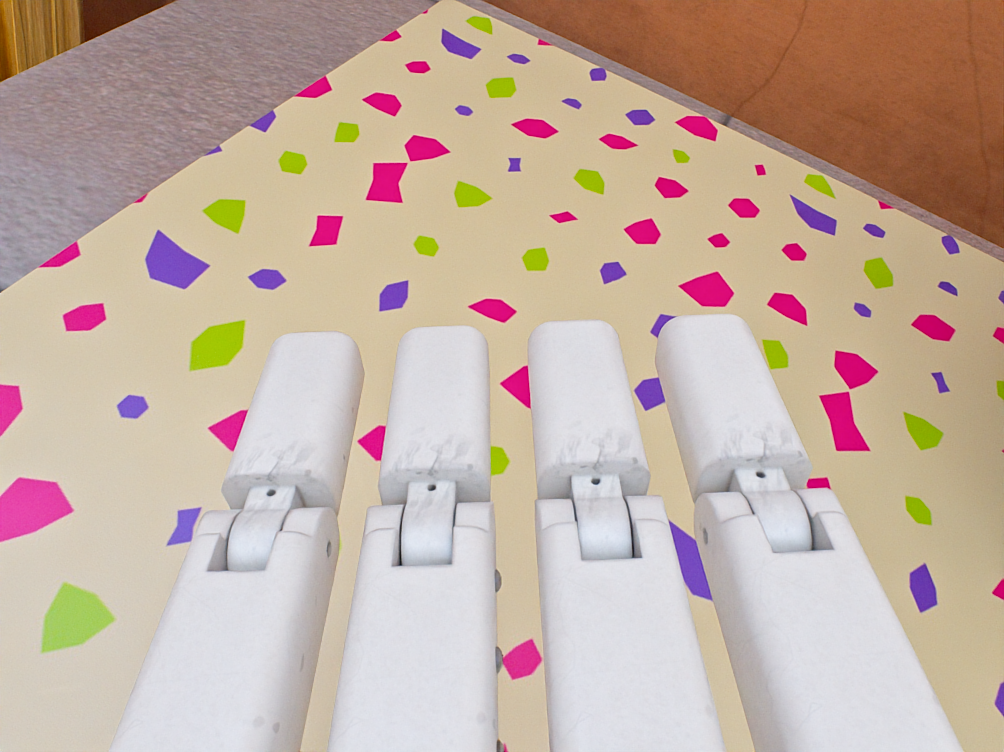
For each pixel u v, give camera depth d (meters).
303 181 0.361
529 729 0.225
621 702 0.057
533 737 0.224
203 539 0.073
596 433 0.082
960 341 0.392
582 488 0.079
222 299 0.305
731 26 0.534
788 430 0.081
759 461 0.079
